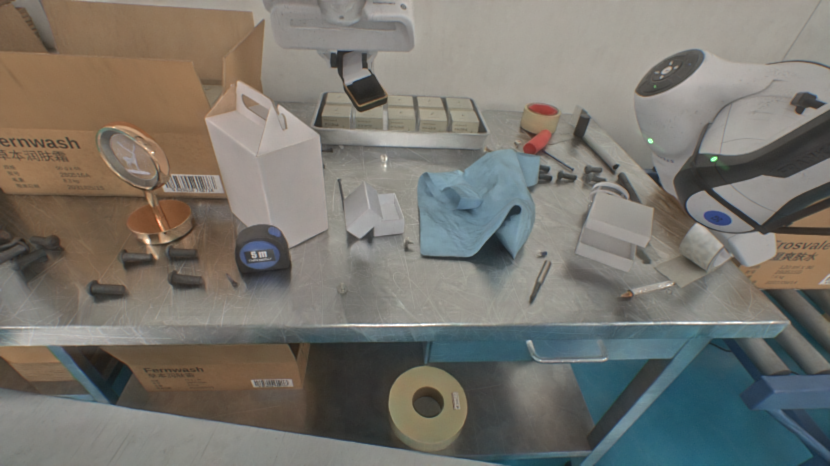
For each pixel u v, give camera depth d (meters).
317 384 1.051
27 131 0.609
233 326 0.506
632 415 0.841
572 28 1.016
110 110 0.586
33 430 0.492
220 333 0.512
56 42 0.774
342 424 0.975
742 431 1.216
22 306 0.506
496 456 0.950
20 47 0.715
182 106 0.585
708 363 1.400
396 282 0.582
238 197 0.619
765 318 0.577
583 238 0.679
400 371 1.097
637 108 0.460
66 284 0.538
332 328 0.519
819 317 0.764
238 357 0.910
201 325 0.503
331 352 1.128
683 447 1.166
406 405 0.973
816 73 0.363
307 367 1.087
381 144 0.897
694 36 1.047
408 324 0.526
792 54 1.094
